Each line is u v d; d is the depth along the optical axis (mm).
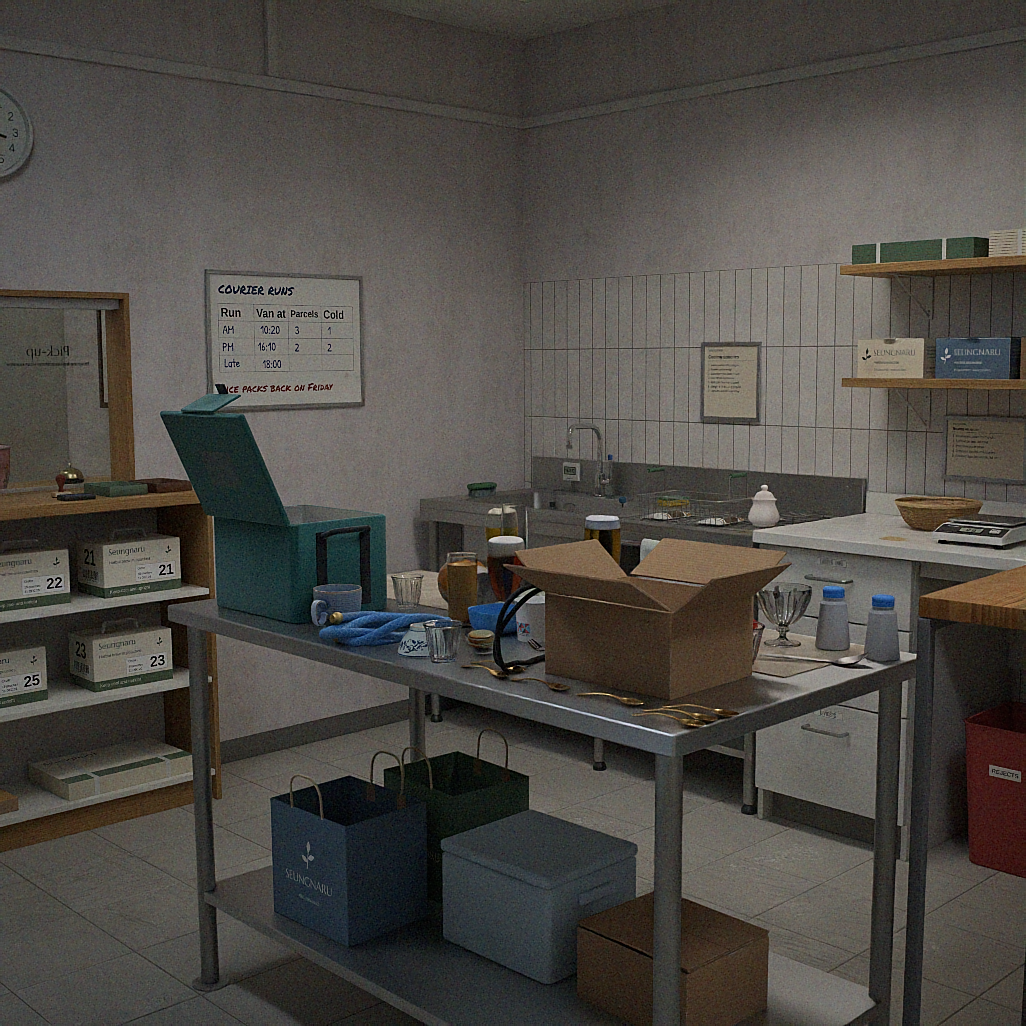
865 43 4169
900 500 3962
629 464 5010
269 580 2664
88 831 3894
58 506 3717
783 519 4301
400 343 4955
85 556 3992
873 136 4178
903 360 3916
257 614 2707
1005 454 3942
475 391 5235
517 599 2479
